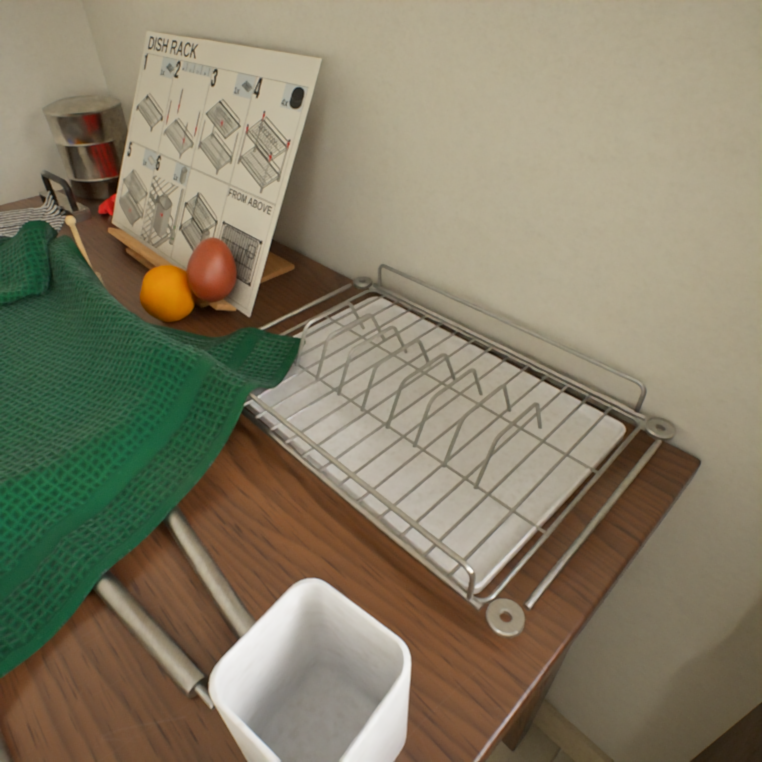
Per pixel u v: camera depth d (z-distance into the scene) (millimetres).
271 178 617
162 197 777
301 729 320
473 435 512
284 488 468
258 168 632
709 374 454
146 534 414
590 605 382
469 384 572
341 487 460
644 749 778
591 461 485
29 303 651
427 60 513
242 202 654
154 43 780
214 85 685
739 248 393
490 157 513
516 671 348
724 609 555
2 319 623
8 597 380
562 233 494
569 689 853
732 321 420
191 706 333
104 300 577
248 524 439
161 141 775
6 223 919
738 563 518
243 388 483
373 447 502
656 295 456
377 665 291
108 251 842
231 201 668
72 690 340
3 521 412
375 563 411
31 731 322
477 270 591
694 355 456
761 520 480
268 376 557
